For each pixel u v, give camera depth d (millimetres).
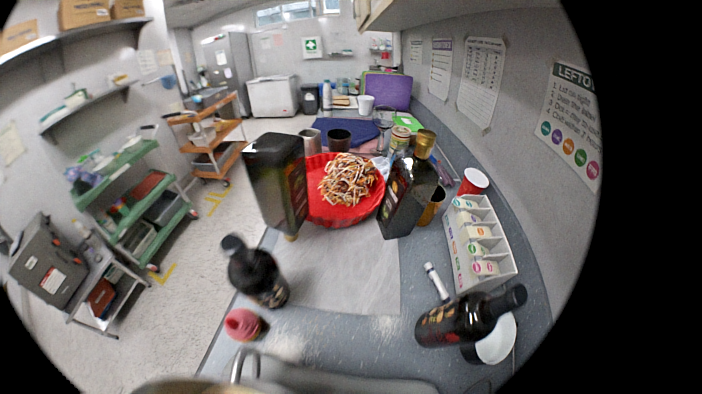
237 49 3095
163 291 932
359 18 919
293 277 303
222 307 880
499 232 177
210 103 1736
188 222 1560
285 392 65
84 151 832
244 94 3569
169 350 547
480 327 60
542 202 103
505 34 153
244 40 3264
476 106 349
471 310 83
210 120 4315
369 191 459
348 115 976
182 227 1506
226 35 2765
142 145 1104
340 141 562
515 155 198
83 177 633
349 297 250
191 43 3684
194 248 1302
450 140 501
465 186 310
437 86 603
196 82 4164
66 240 528
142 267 932
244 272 177
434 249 282
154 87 1457
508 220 186
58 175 600
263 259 203
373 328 192
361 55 2977
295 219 290
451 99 502
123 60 1042
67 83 591
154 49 1334
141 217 1388
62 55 434
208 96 1654
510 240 163
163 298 881
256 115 3772
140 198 1096
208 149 1640
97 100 850
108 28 721
